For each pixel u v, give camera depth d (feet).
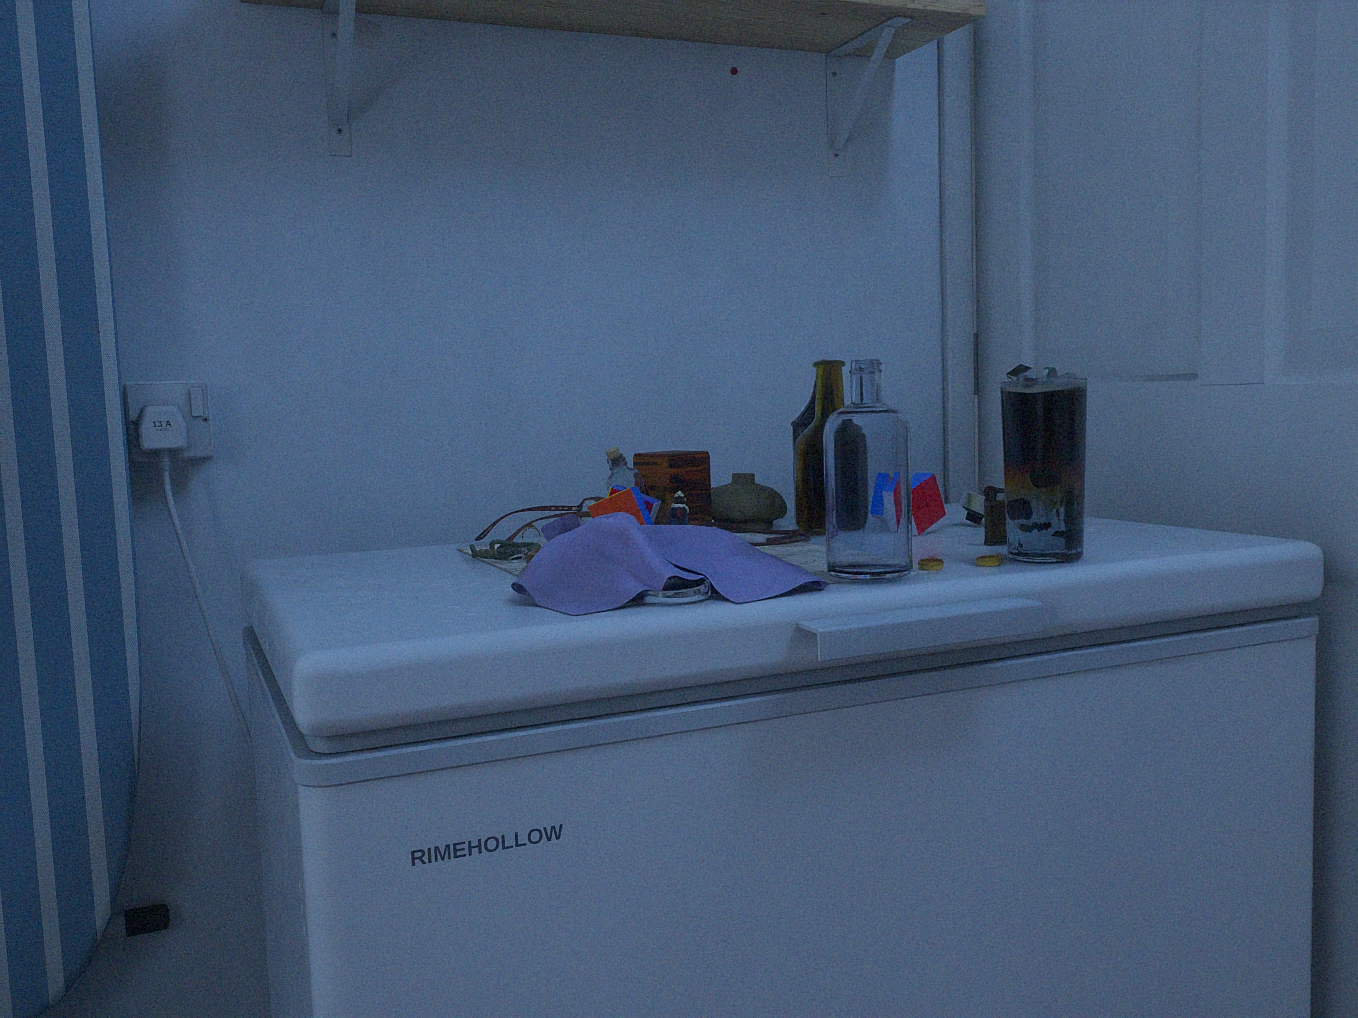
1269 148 4.153
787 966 3.039
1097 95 4.927
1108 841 3.422
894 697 3.095
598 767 2.799
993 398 5.694
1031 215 5.392
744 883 2.973
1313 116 3.995
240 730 4.623
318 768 2.553
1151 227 4.699
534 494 5.005
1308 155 4.028
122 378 4.372
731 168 5.238
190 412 4.338
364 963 2.621
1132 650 3.394
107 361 4.093
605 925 2.836
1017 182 5.420
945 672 3.154
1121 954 3.473
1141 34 4.680
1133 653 3.396
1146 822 3.472
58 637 4.108
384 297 4.709
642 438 5.173
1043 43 5.228
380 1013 2.643
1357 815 4.020
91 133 4.015
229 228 4.473
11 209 3.945
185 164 4.399
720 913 2.953
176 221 4.402
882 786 3.110
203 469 4.501
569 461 5.053
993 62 5.522
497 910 2.730
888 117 5.522
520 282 4.914
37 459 4.037
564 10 4.643
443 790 2.660
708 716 2.893
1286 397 4.153
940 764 3.176
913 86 5.560
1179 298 4.606
